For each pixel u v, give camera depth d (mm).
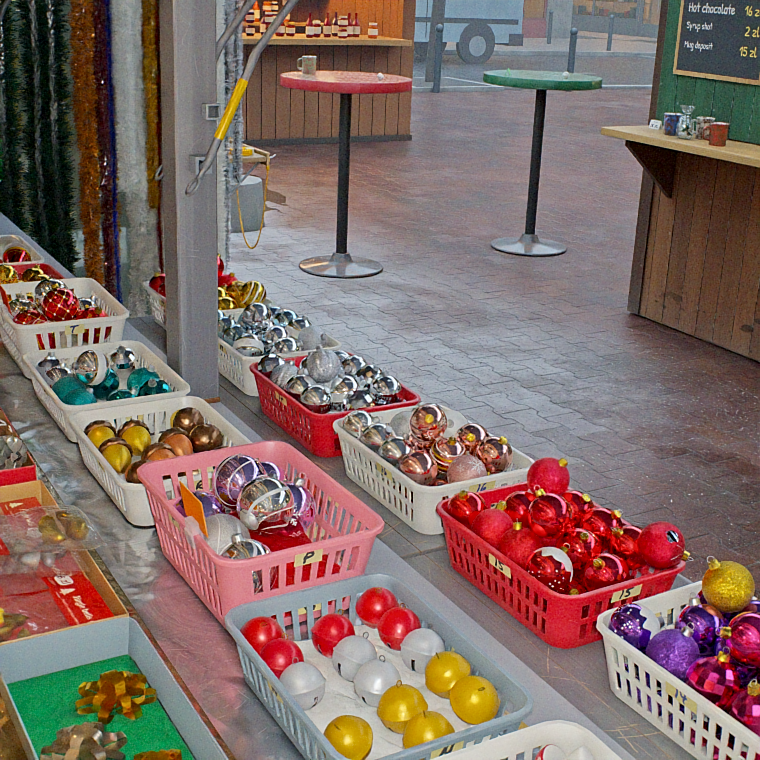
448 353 5029
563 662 1154
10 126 3484
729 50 4896
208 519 1132
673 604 1152
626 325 5559
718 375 4894
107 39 3621
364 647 981
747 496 3728
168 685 966
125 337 1959
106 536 1272
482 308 5742
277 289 5923
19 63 3623
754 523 3539
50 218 3641
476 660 977
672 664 1024
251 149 4186
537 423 4273
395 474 1405
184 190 1556
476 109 14626
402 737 898
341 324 5381
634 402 4534
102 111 3592
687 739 1017
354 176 9345
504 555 1216
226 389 1866
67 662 1024
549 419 4317
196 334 1633
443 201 8455
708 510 3616
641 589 1190
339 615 1024
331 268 6277
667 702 1029
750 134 4874
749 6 4768
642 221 5581
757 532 3484
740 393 4683
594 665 1151
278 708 969
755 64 4784
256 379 1752
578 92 17619
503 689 944
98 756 885
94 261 3734
